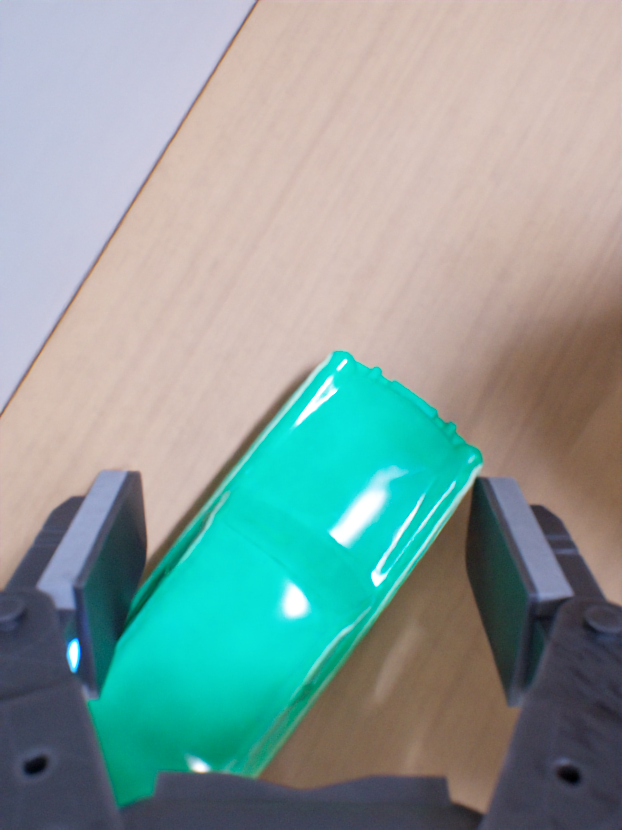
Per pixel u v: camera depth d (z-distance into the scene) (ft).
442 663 0.479
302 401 0.440
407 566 0.428
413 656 0.481
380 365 0.510
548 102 0.533
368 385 0.448
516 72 0.538
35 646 0.297
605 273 0.513
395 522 0.425
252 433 0.507
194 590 0.390
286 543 0.402
